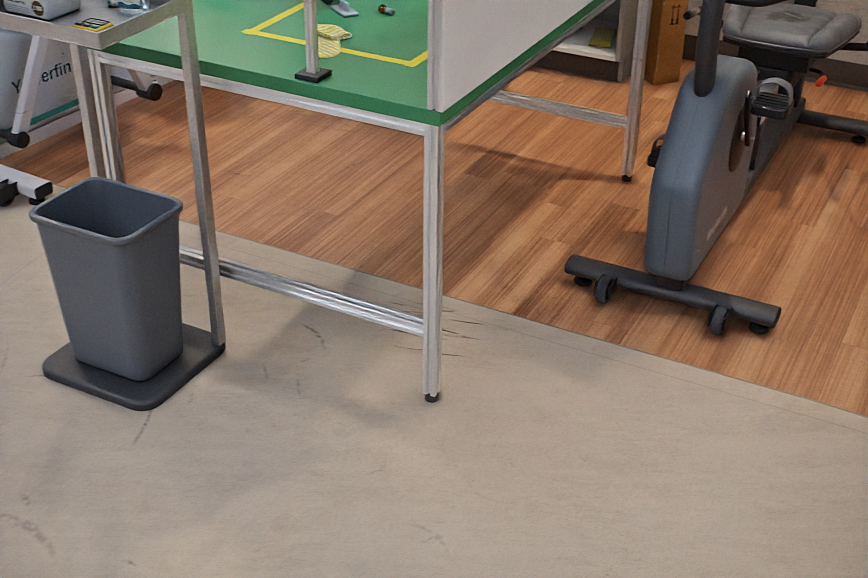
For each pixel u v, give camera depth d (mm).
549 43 2910
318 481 2595
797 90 4128
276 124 4257
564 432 2749
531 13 2716
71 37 2358
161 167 3946
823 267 3412
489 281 3330
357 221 3630
